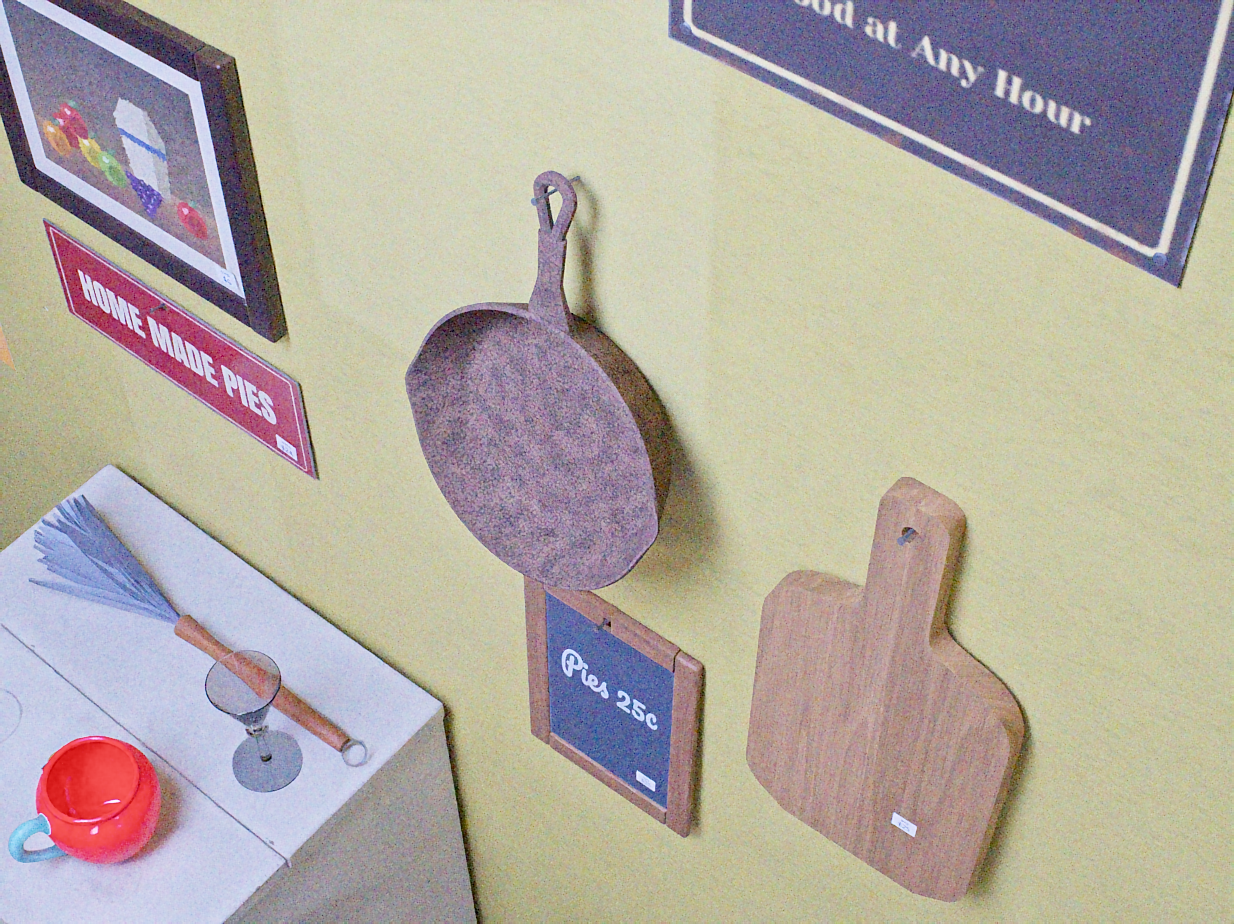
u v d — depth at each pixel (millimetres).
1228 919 1121
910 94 876
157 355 1660
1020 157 855
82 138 1477
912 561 1077
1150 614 996
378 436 1477
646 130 1027
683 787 1471
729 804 1473
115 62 1360
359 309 1369
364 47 1155
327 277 1371
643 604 1362
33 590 1797
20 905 1567
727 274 1059
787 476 1143
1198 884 1119
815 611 1171
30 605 1785
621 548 1230
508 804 1786
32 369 1927
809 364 1061
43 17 1393
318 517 1657
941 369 988
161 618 1747
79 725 1692
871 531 1120
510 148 1121
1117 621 1018
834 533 1147
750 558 1228
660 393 1178
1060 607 1045
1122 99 793
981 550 1061
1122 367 898
